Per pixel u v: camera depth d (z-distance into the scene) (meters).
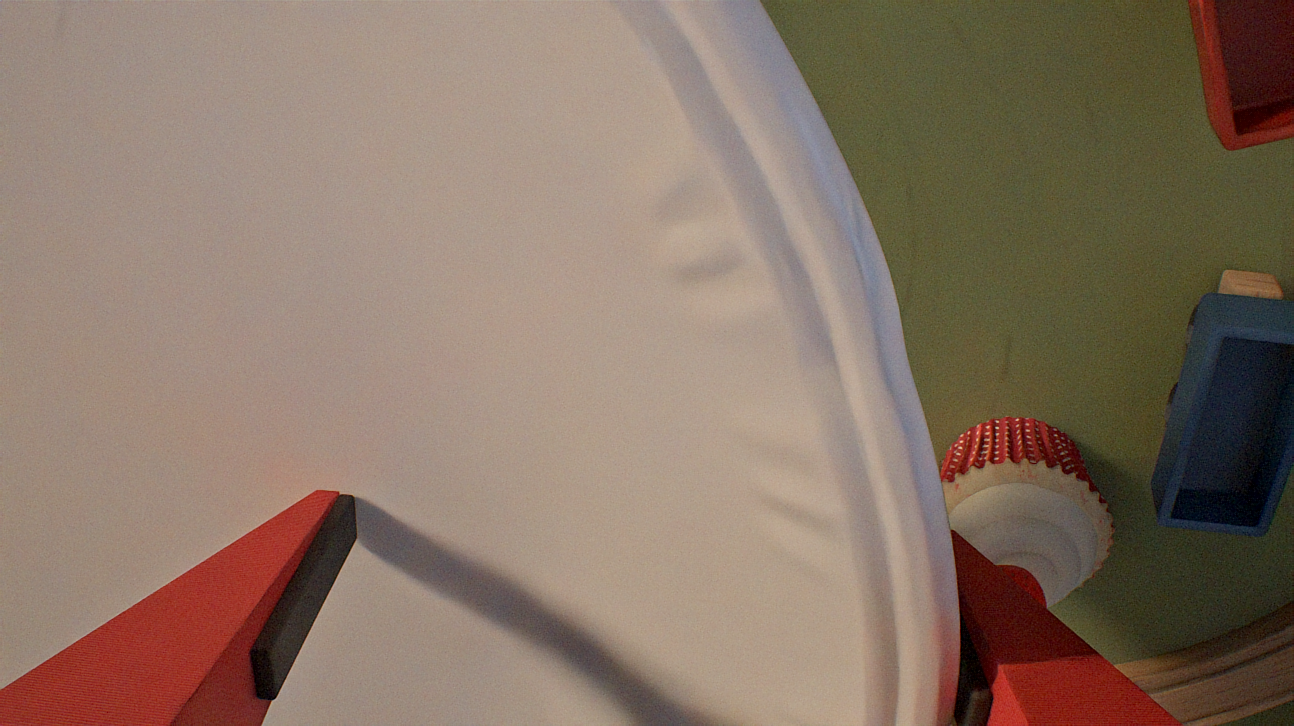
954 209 0.358
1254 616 0.420
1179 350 0.365
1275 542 0.398
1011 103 0.334
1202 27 0.266
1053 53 0.322
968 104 0.338
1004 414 0.397
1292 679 0.418
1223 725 0.457
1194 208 0.337
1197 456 0.355
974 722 0.104
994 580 0.120
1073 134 0.334
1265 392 0.336
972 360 0.388
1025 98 0.332
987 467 0.367
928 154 0.350
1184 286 0.352
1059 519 0.359
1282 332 0.305
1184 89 0.317
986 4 0.319
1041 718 0.094
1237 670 0.423
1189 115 0.321
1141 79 0.319
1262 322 0.310
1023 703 0.096
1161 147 0.329
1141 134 0.328
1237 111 0.290
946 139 0.346
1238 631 0.424
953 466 0.386
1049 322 0.372
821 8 0.333
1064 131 0.334
